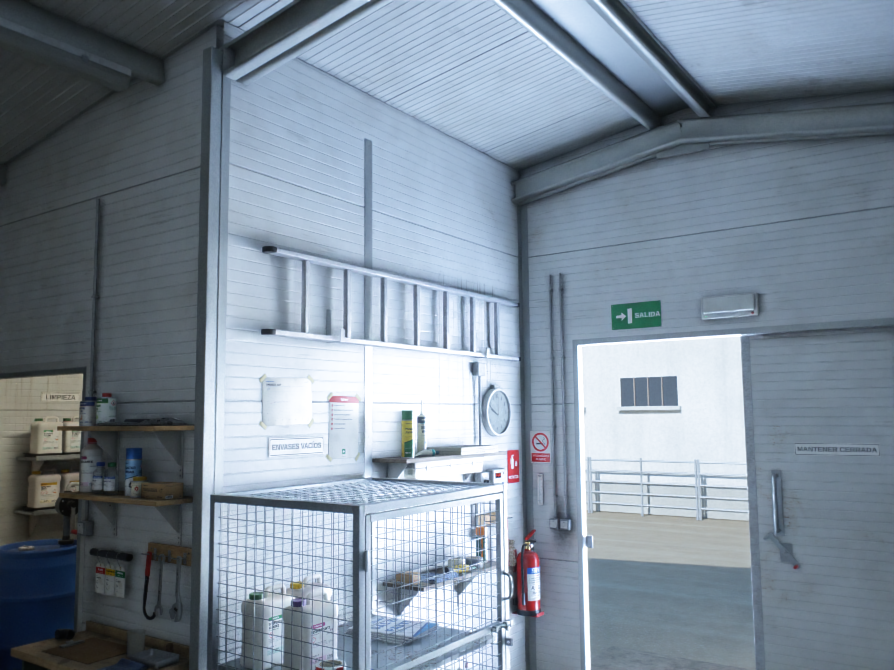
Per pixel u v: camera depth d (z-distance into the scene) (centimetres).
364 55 372.0
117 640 334.6
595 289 499.6
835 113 419.4
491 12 351.2
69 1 306.7
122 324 356.3
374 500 288.2
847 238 417.8
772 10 339.2
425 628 337.9
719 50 386.4
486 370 485.8
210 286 315.8
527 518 514.8
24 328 406.9
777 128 436.0
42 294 399.1
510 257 519.9
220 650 298.5
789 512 430.5
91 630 348.8
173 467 327.1
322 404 364.4
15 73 349.1
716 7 342.2
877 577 404.0
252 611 295.5
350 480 369.2
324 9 304.8
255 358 332.8
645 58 379.3
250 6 324.5
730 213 454.3
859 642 406.4
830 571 416.7
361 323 391.0
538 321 521.6
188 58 343.0
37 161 412.5
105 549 350.5
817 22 345.5
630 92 442.3
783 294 434.2
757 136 436.4
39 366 395.0
